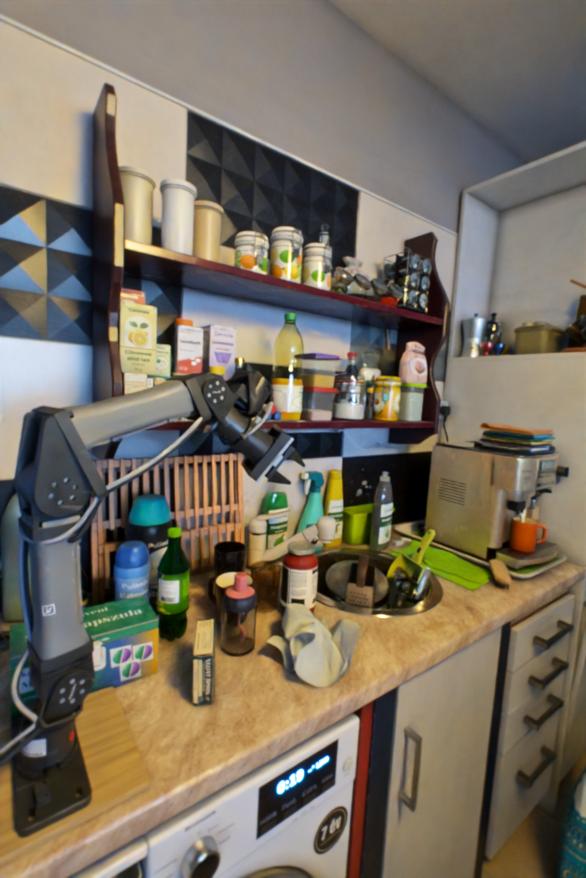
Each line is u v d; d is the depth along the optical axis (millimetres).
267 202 1164
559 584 1218
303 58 1188
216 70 1045
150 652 727
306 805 703
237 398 667
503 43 1325
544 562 1337
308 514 1329
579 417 1352
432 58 1398
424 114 1509
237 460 1165
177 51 986
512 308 1776
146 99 950
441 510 1437
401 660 813
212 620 761
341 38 1257
